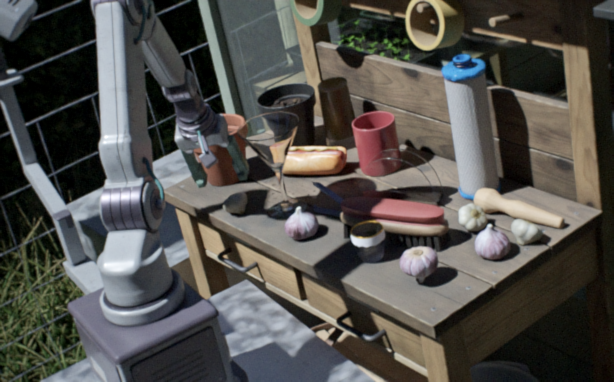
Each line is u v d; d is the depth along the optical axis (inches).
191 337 62.02
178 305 63.19
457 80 71.75
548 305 71.77
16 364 126.33
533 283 70.17
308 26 89.35
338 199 76.88
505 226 72.20
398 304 66.67
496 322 68.83
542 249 68.91
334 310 75.40
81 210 103.41
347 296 73.03
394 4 79.73
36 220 143.65
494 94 75.42
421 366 69.65
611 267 74.24
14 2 71.62
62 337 128.67
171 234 95.74
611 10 62.96
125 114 62.10
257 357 72.08
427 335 66.12
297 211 75.32
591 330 77.74
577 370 85.57
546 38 69.28
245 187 84.59
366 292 68.55
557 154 73.06
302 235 75.11
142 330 61.81
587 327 82.41
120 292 61.91
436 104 80.92
